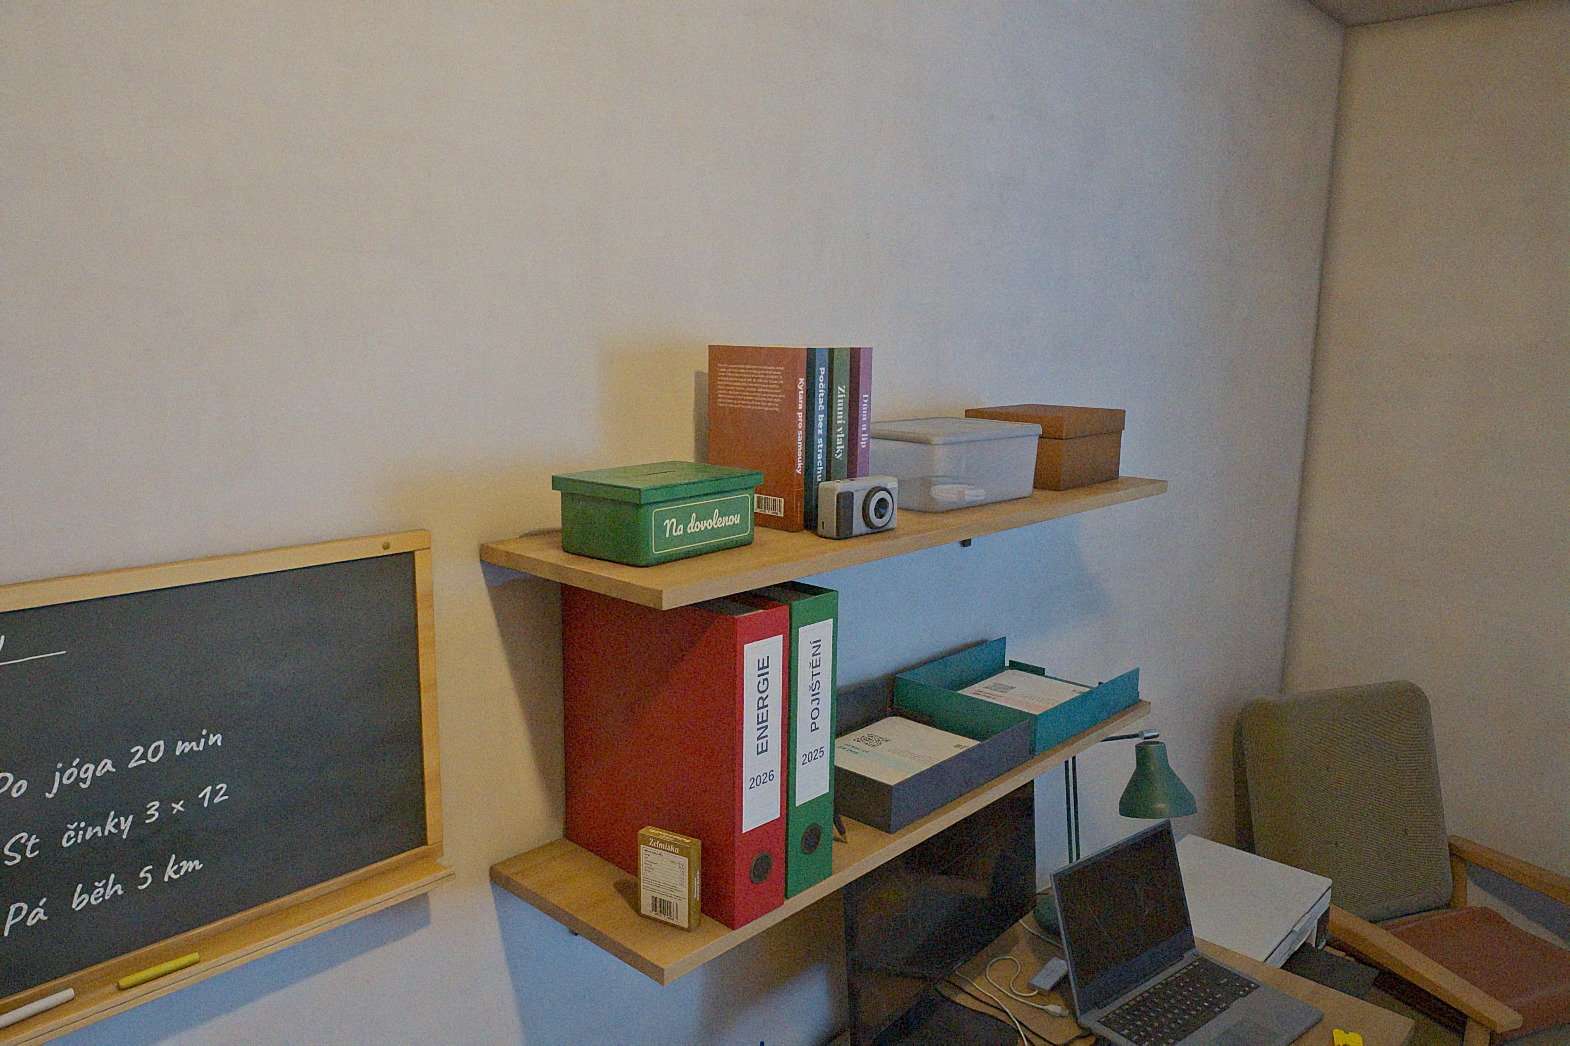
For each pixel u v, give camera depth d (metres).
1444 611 2.895
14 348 0.834
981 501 1.483
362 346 1.035
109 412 0.887
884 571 1.691
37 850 0.879
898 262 1.618
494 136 1.108
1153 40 2.112
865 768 1.481
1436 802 2.801
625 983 1.396
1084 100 1.951
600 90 1.195
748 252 1.390
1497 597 2.811
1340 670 3.087
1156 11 2.106
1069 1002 1.820
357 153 1.008
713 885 1.104
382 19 1.009
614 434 1.270
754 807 1.087
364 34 0.999
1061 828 2.256
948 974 1.637
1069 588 2.147
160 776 0.940
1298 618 3.147
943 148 1.663
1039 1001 1.821
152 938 0.953
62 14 0.830
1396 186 2.854
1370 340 2.938
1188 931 1.949
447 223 1.082
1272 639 3.083
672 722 1.119
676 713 1.113
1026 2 1.777
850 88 1.492
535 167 1.147
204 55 0.904
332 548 1.021
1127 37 2.036
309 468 1.013
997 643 1.911
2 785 0.855
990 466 1.654
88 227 0.860
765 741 1.086
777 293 1.438
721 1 1.304
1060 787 2.229
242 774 0.991
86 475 0.881
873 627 1.689
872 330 1.594
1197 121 2.300
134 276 0.888
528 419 1.181
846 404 1.273
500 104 1.108
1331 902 2.655
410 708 1.108
